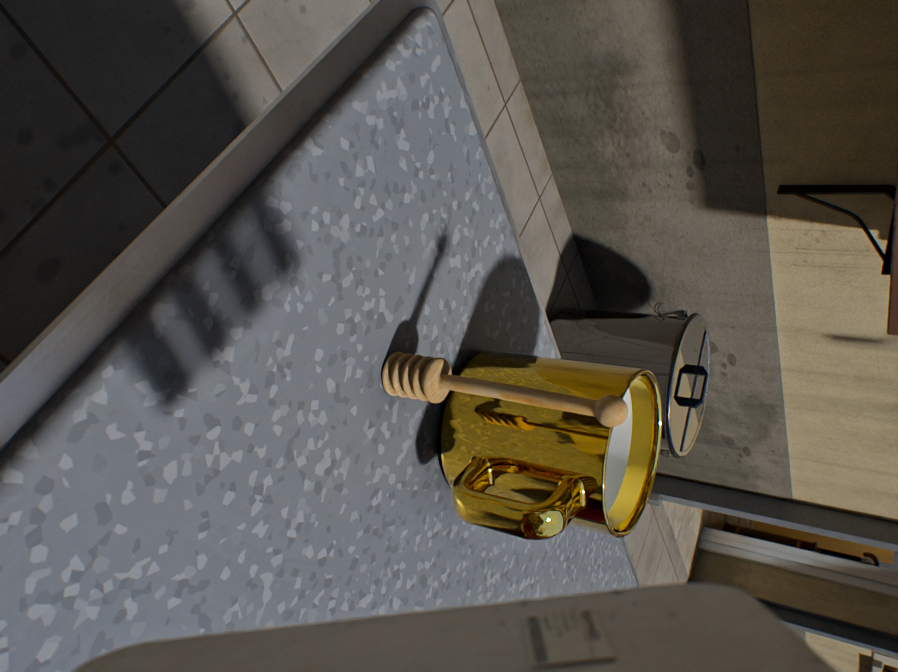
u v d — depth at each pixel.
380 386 0.339
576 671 0.072
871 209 1.774
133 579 0.241
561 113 1.928
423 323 0.362
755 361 2.377
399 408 0.353
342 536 0.328
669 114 1.797
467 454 0.372
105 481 0.229
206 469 0.261
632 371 0.359
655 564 3.417
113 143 1.002
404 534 0.369
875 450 2.482
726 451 2.859
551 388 0.360
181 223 0.254
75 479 0.221
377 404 0.339
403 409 0.356
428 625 0.088
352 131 0.305
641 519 3.164
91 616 0.230
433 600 0.398
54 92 0.930
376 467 0.343
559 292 2.233
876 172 1.694
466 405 0.375
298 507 0.303
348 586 0.336
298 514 0.303
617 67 1.755
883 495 2.664
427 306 0.364
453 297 0.382
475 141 0.384
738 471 2.936
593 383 0.354
